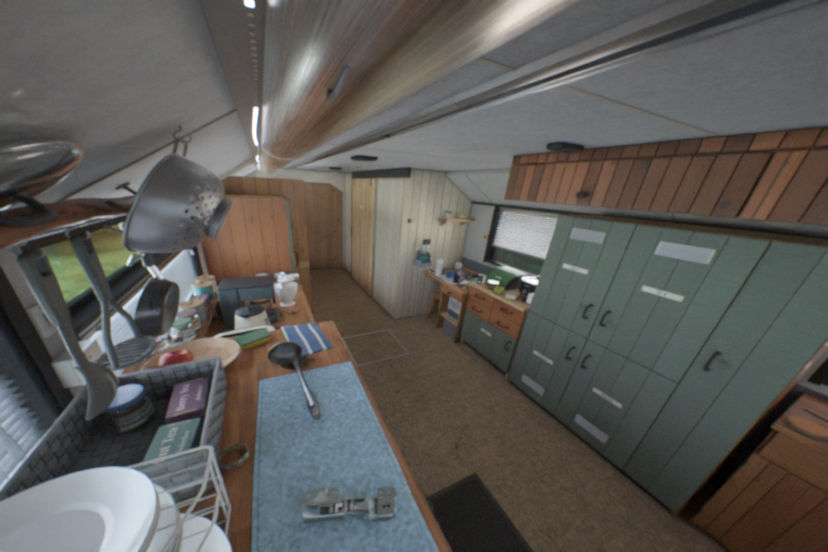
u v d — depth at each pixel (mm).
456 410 1888
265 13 219
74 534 285
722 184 716
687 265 1159
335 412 663
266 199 1924
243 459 533
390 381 2135
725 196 714
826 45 297
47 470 455
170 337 1194
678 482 1269
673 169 797
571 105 539
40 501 307
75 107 251
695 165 756
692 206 771
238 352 818
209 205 451
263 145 977
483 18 143
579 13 267
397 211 2744
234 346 857
